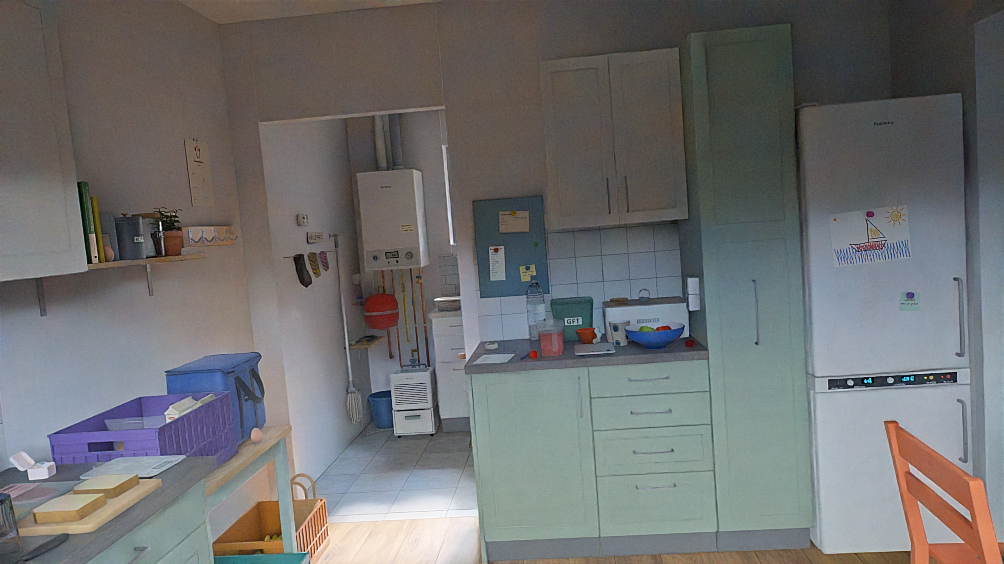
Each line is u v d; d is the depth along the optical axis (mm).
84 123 2548
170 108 3126
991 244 2801
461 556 3323
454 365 5261
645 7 3491
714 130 2955
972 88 2780
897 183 2850
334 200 5308
